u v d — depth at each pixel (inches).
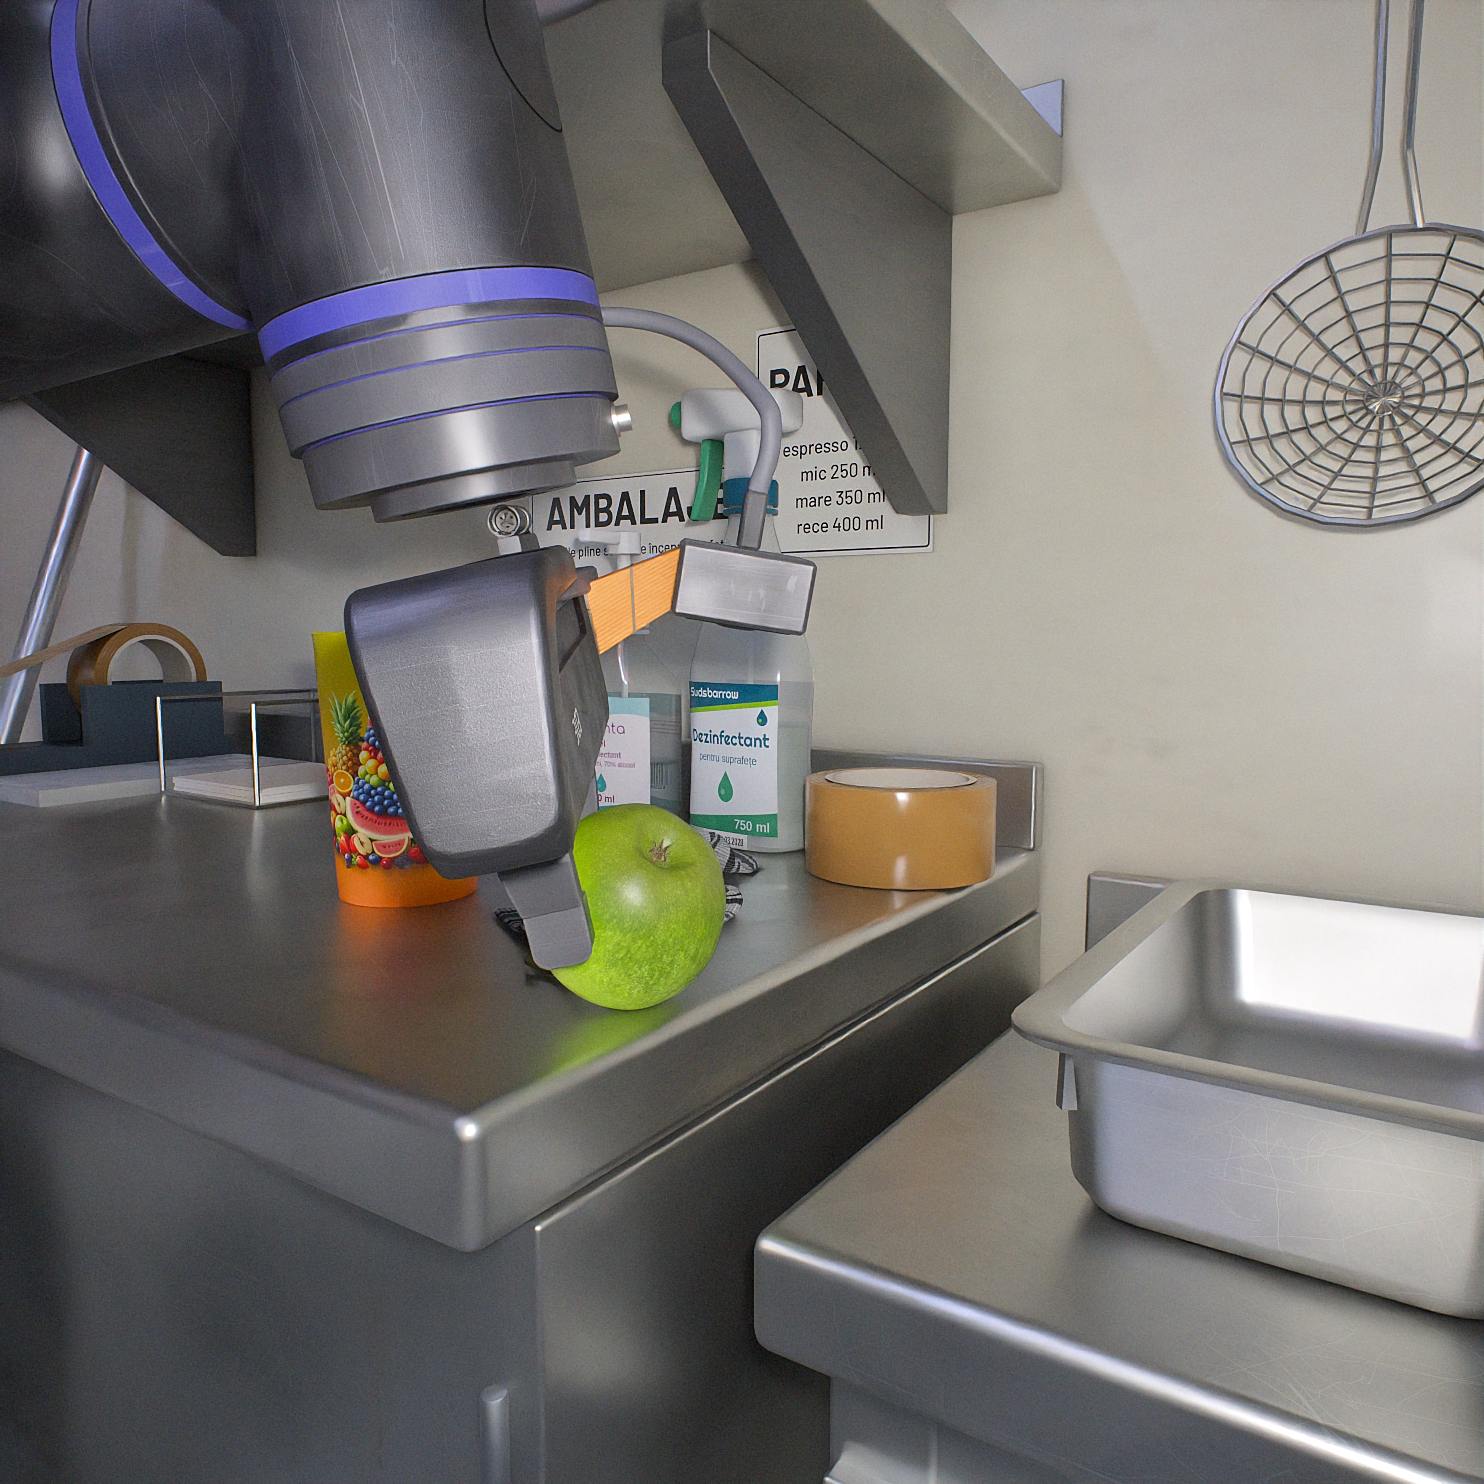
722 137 18.94
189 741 39.50
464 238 11.43
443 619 10.38
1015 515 25.76
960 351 26.17
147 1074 14.79
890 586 27.66
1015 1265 12.95
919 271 24.61
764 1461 16.74
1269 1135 12.37
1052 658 25.56
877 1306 12.72
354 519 38.78
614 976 13.71
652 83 19.60
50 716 38.20
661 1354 14.38
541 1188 12.31
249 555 41.74
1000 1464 13.64
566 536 33.35
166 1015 14.62
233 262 12.29
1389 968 19.72
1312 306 22.09
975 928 22.66
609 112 20.70
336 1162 12.62
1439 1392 10.80
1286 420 22.51
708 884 14.13
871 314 22.87
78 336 13.38
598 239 27.42
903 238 23.88
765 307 28.99
